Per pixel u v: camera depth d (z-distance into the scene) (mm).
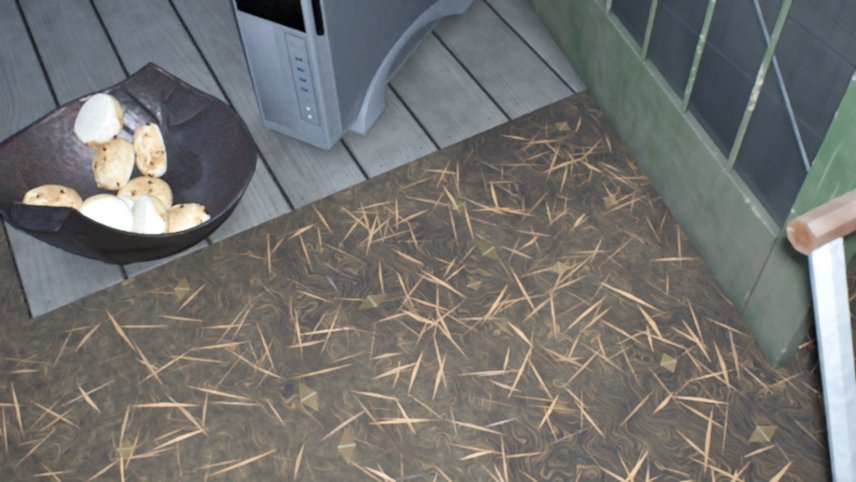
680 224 1389
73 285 1370
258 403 1228
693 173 1302
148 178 1444
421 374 1250
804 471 1142
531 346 1273
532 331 1291
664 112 1338
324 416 1213
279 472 1162
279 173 1510
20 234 1439
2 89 1671
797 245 604
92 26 1787
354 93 1511
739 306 1277
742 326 1286
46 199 1280
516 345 1276
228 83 1662
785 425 1184
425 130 1578
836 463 676
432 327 1300
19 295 1358
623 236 1399
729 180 1208
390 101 1617
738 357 1253
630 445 1172
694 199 1321
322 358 1272
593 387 1229
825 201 1014
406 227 1423
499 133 1554
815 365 1238
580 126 1560
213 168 1475
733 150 1178
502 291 1338
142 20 1795
